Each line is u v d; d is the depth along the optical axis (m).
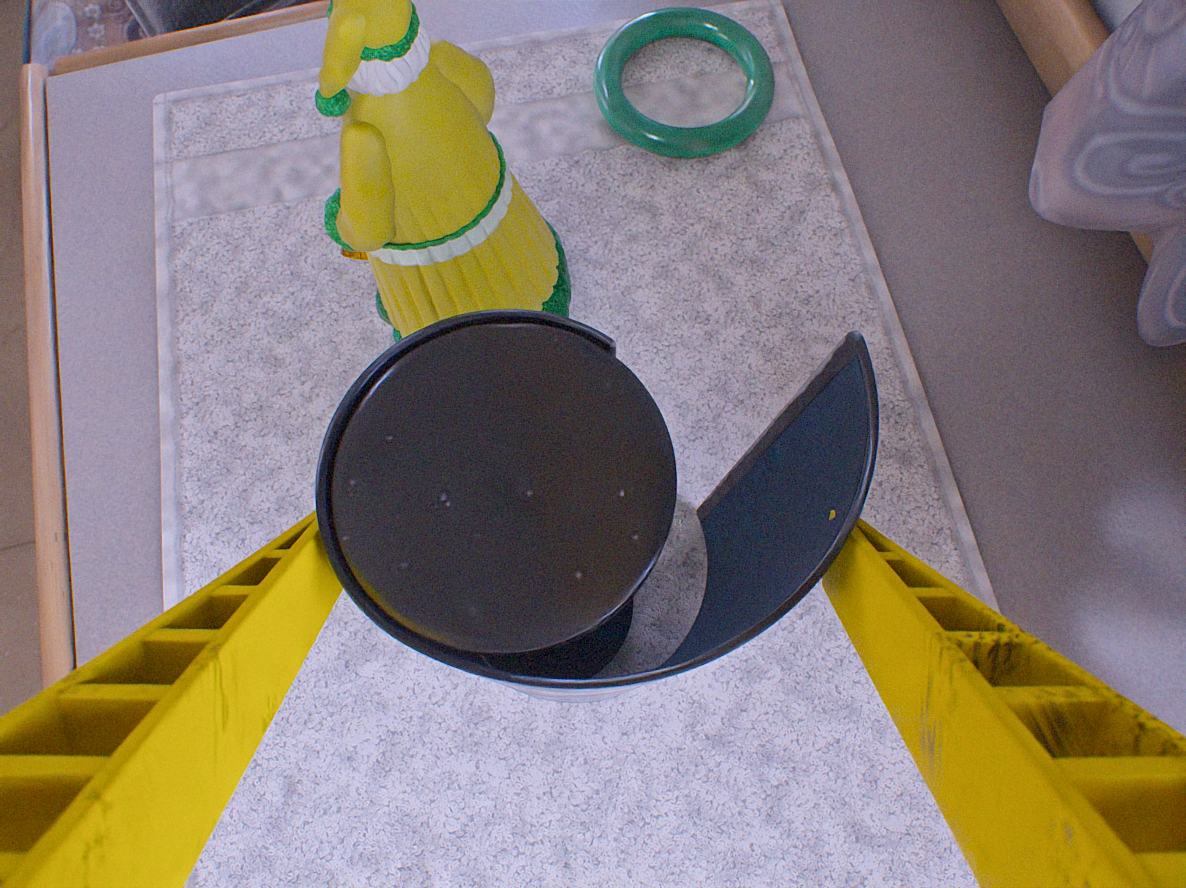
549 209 0.352
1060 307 0.341
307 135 0.366
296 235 0.348
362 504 0.137
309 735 0.281
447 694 0.286
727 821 0.272
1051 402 0.327
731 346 0.330
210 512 0.308
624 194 0.355
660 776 0.277
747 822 0.272
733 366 0.327
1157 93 0.236
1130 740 0.090
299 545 0.133
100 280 0.346
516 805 0.274
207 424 0.320
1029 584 0.303
